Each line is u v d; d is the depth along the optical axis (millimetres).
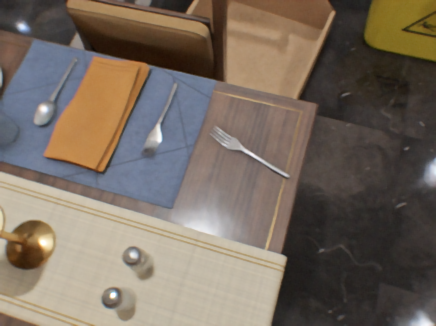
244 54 1782
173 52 975
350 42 1782
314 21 1781
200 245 732
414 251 1433
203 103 842
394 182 1532
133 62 865
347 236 1464
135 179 785
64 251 741
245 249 725
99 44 1058
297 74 1729
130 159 802
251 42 1804
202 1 1571
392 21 1571
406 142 1591
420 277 1399
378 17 1597
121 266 725
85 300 706
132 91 844
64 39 1869
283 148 797
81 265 730
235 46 1801
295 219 1497
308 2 1694
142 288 709
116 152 810
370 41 1731
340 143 1603
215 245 730
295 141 801
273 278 701
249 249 724
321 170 1565
